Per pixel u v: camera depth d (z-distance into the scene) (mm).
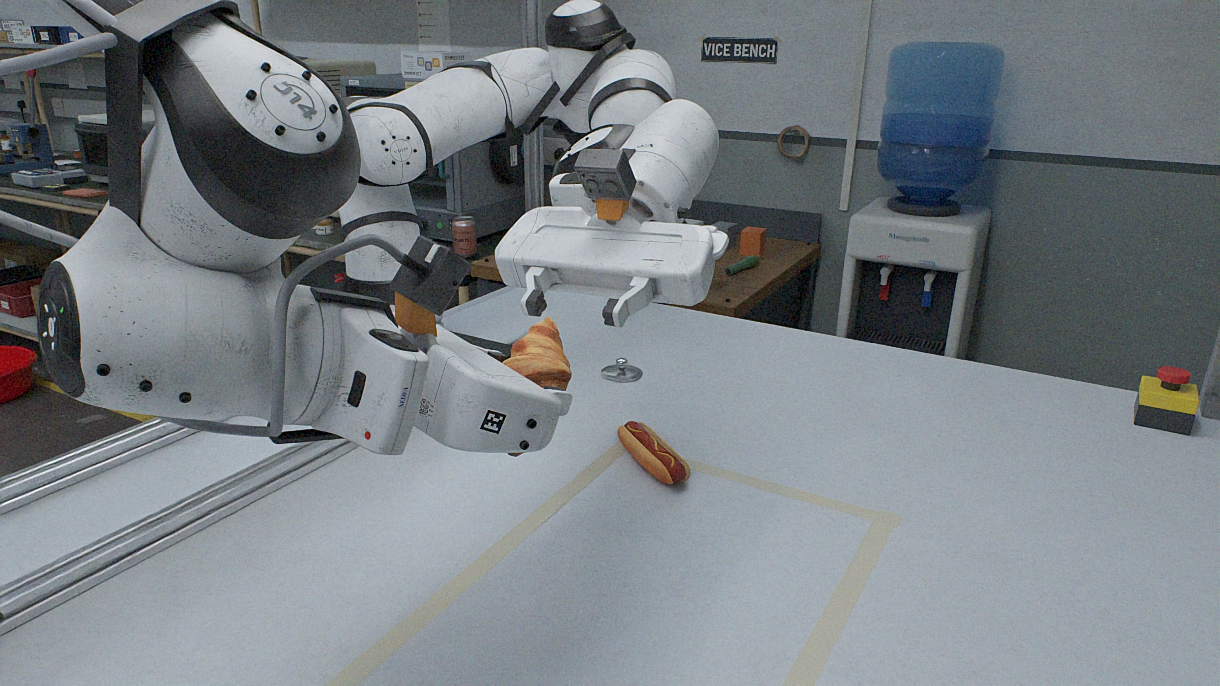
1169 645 769
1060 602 825
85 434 3045
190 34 423
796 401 1266
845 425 1191
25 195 3265
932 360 1433
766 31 2453
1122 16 2035
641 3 2609
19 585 783
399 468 1059
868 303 2307
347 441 1097
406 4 3036
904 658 748
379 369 489
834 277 2583
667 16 2582
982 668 738
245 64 428
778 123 2520
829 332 2646
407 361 483
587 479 1038
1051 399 1285
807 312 2570
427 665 733
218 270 492
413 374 487
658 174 781
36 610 783
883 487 1030
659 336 1527
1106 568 879
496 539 914
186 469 1049
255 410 495
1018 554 901
